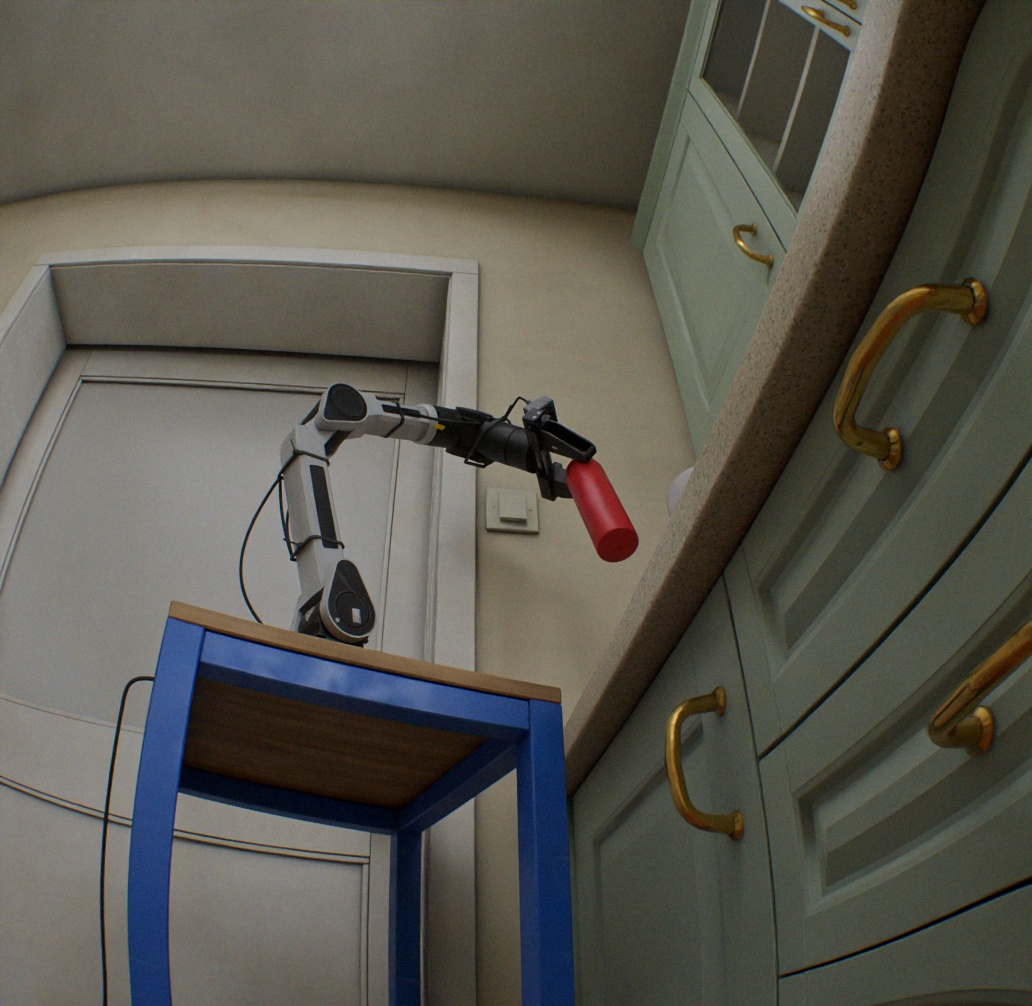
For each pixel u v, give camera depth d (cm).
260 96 171.7
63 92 155.7
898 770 29.7
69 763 114.2
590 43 163.8
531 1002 48.2
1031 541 22.5
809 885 35.0
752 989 36.9
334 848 115.2
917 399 31.3
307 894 110.2
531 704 64.0
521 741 63.5
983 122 22.9
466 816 94.3
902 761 29.7
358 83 171.5
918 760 28.1
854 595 35.7
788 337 38.0
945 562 28.4
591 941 73.7
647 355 161.1
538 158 190.2
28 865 98.3
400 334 181.7
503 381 149.6
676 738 48.4
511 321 162.1
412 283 170.5
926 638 29.0
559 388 150.5
